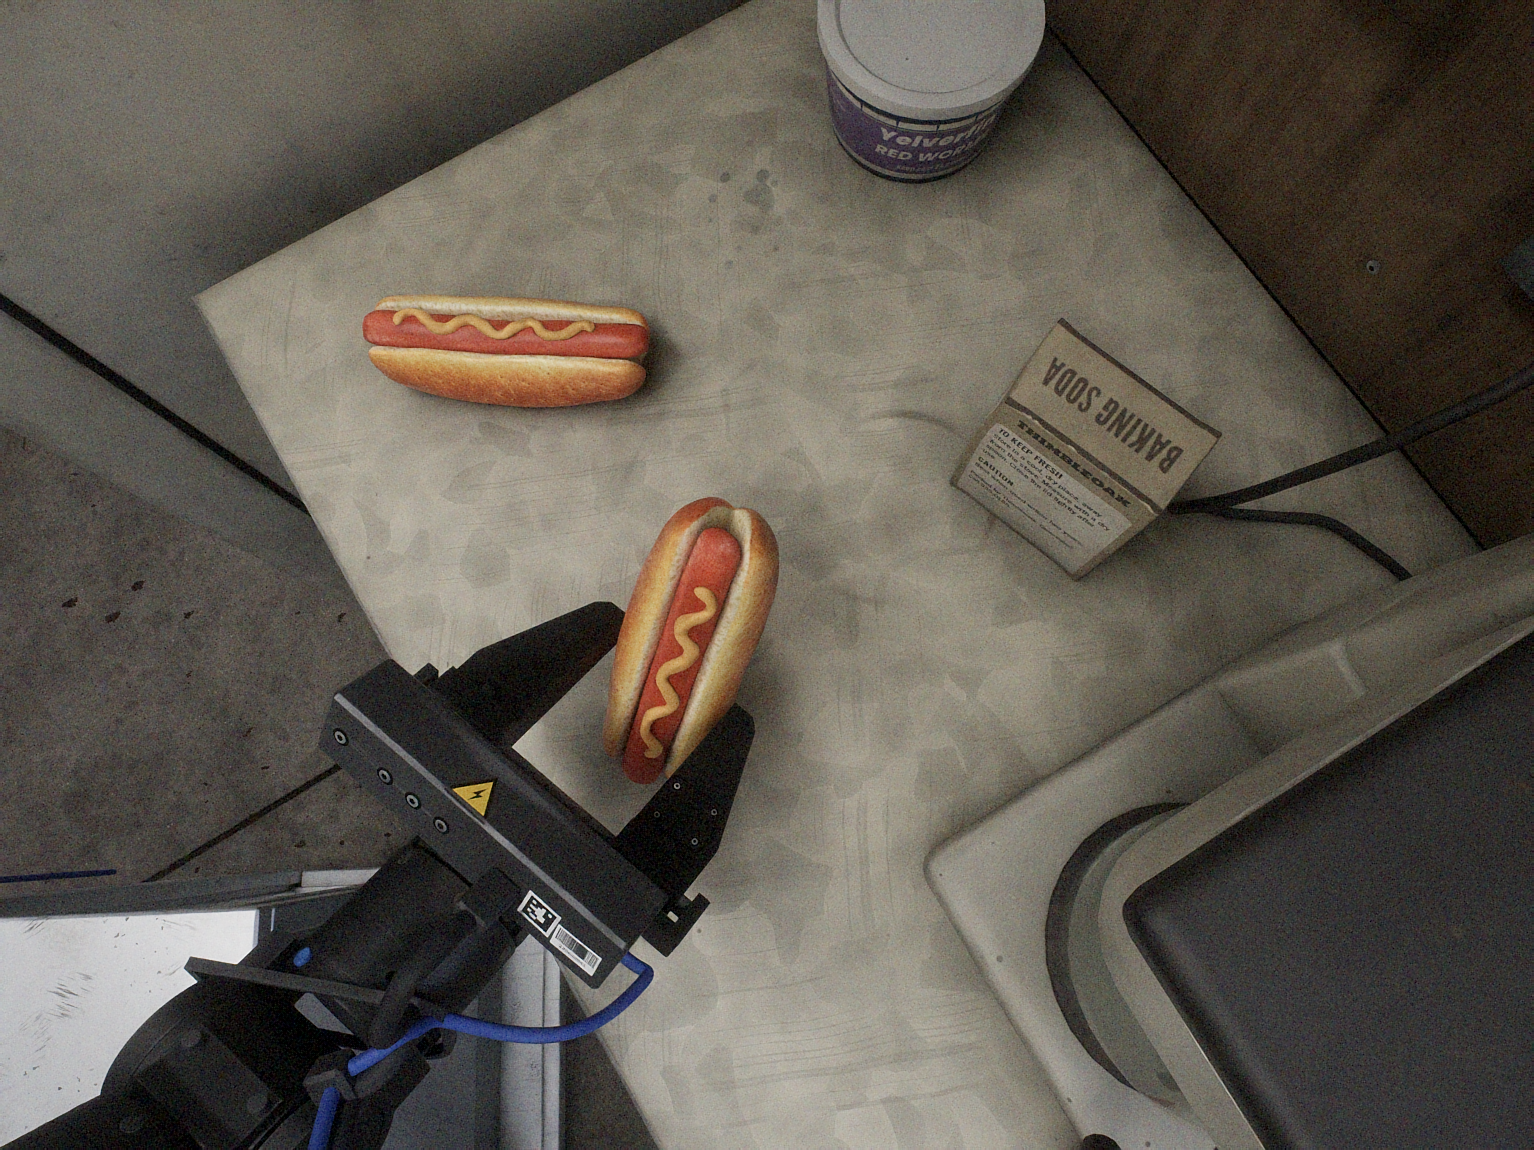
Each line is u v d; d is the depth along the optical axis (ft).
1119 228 1.961
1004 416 1.500
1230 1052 0.631
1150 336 1.906
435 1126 3.521
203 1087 1.001
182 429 2.474
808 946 1.648
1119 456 1.430
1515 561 1.057
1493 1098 0.619
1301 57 1.591
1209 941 0.641
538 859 1.033
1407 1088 0.621
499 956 1.201
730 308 1.922
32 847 4.543
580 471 1.844
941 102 1.720
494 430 1.864
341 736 1.082
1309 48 1.570
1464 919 0.644
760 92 2.037
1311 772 0.732
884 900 1.665
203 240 1.992
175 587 4.829
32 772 4.623
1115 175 1.989
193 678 4.724
